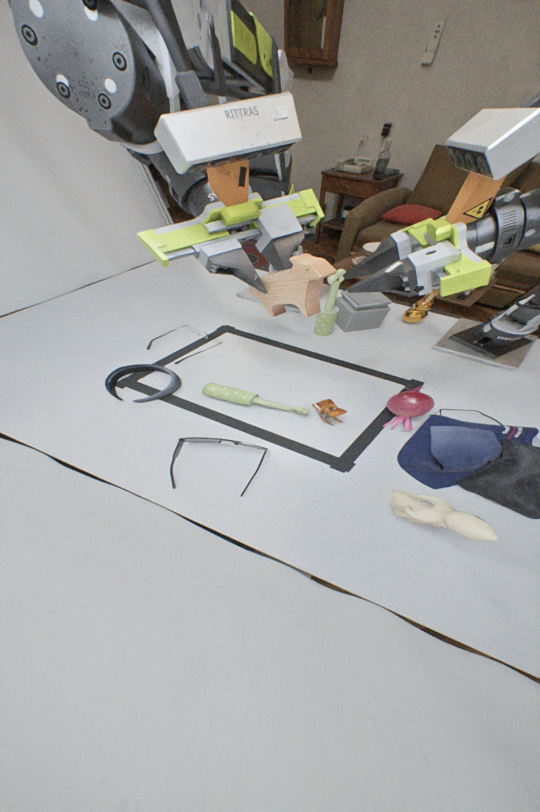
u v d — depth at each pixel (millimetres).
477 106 1466
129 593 193
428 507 360
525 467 420
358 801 118
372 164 1839
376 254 256
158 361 568
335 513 403
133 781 96
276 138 164
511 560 375
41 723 103
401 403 456
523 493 427
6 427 465
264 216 232
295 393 532
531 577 364
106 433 465
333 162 1987
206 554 306
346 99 1641
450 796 134
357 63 1488
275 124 158
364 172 1852
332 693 174
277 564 354
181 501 404
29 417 478
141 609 182
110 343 594
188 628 181
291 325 654
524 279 1623
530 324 497
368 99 1604
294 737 134
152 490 412
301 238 255
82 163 537
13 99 427
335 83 1595
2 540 193
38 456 418
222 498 409
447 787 138
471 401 538
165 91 156
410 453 459
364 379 561
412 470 441
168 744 111
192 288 729
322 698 166
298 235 252
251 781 109
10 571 167
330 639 234
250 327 644
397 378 566
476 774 150
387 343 629
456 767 150
